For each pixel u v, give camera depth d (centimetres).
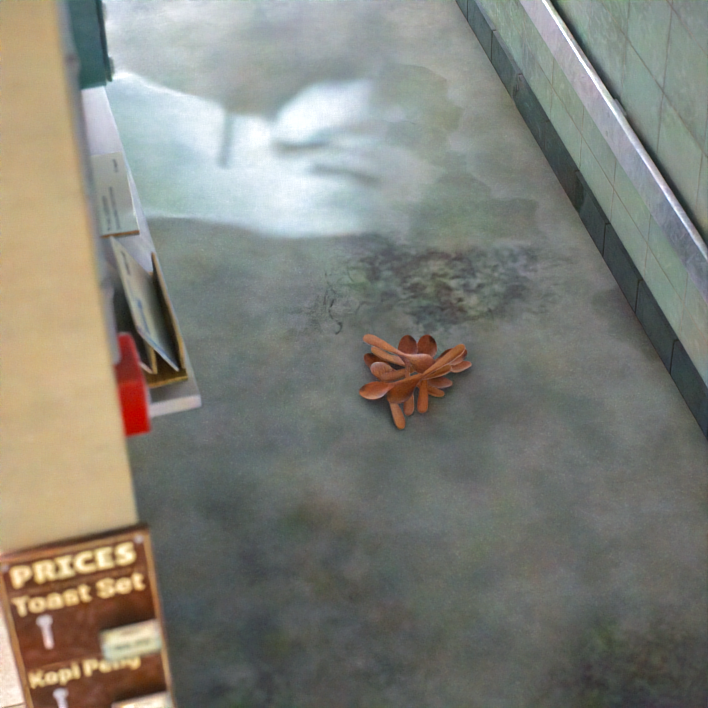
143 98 488.2
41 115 169.4
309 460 395.3
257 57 499.8
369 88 488.5
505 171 462.5
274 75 493.8
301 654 359.4
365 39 504.3
